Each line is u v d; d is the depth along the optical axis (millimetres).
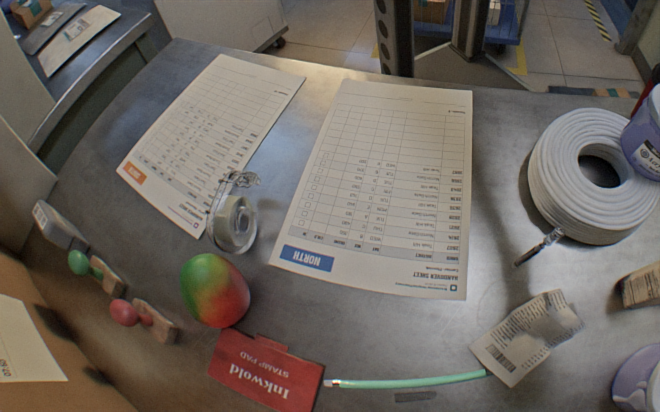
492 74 1183
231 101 419
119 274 154
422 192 323
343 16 1966
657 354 105
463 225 289
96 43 421
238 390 94
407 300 221
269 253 246
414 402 126
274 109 415
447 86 471
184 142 344
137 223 225
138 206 245
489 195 321
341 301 214
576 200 259
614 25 1935
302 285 223
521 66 1593
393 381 143
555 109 430
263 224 273
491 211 304
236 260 230
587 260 244
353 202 308
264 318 183
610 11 2090
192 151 334
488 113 427
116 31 460
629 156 285
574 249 257
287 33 1796
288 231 269
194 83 442
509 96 454
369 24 1896
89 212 200
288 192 311
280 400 100
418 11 1562
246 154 346
